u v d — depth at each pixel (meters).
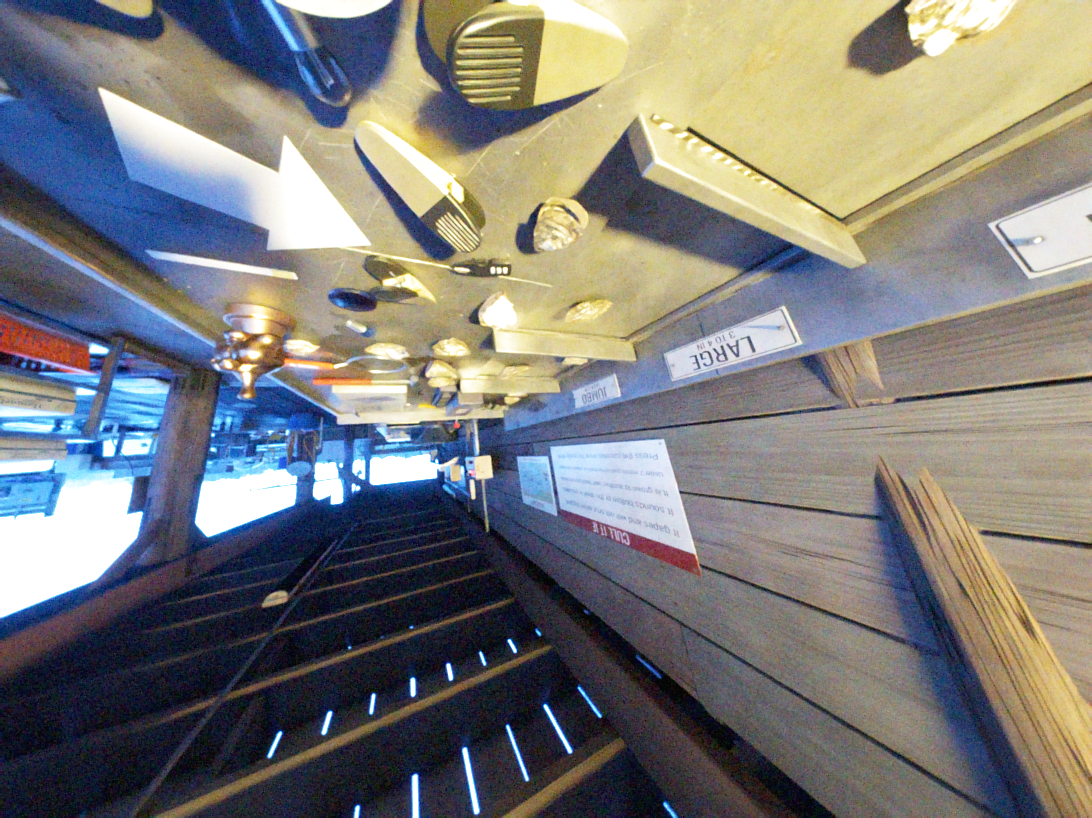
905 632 0.324
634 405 0.700
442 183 0.196
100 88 0.146
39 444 1.357
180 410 2.195
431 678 1.184
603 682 0.785
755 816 0.441
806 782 0.409
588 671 0.851
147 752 0.881
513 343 0.497
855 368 0.354
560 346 0.538
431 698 0.894
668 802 0.721
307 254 0.276
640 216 0.282
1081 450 0.237
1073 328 0.238
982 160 0.239
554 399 0.970
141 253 0.256
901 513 0.323
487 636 1.337
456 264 0.298
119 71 0.142
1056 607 0.248
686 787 0.552
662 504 0.628
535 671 1.032
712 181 0.194
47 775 0.806
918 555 0.311
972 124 0.220
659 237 0.314
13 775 0.786
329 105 0.163
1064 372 0.242
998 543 0.271
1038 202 0.225
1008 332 0.264
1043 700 0.250
